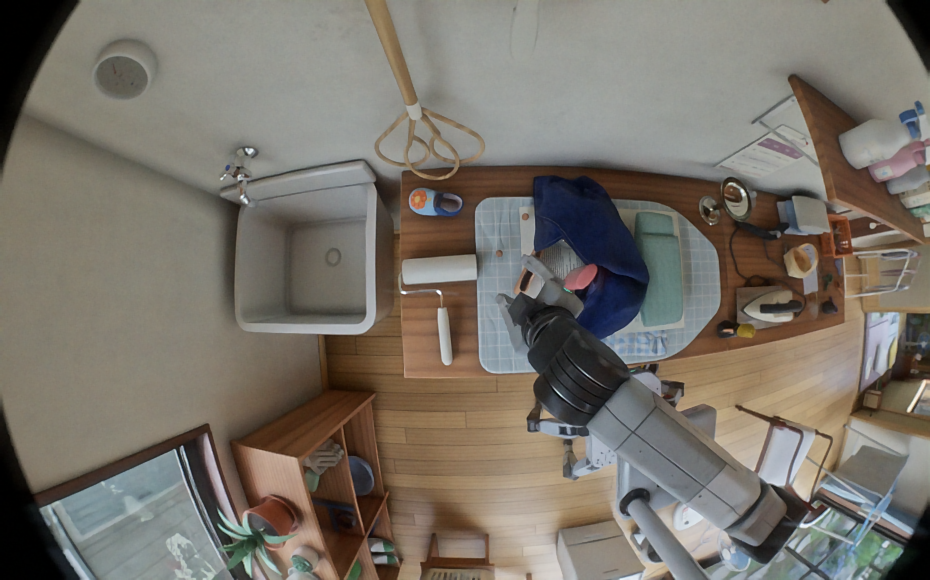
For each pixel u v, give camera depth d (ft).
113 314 1.178
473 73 1.381
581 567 3.660
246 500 2.337
